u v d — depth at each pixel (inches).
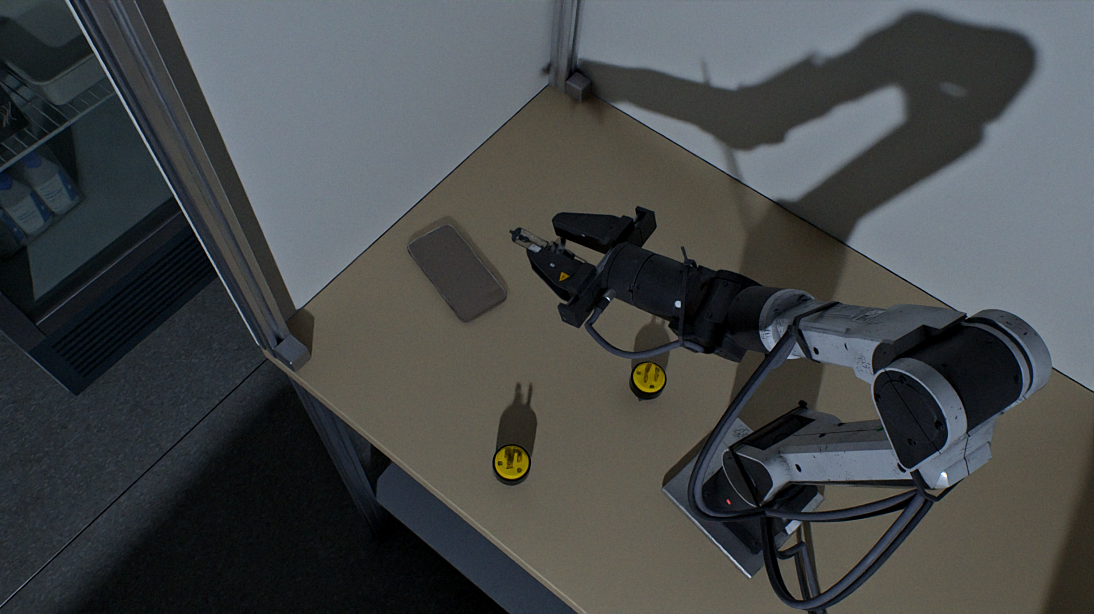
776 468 28.33
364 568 67.15
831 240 42.88
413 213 42.44
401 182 40.22
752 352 39.23
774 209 43.74
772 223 43.26
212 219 28.53
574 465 35.91
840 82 36.11
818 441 26.78
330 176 34.97
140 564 66.44
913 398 19.69
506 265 41.08
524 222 42.49
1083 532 35.50
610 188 43.92
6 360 74.97
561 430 36.72
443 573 67.26
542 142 45.34
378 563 67.41
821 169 40.30
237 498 69.57
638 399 37.42
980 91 32.26
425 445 36.05
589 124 46.20
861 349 21.91
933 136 35.00
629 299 31.11
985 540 35.11
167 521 68.30
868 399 38.26
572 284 31.29
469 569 58.89
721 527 34.39
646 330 39.56
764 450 29.13
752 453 29.30
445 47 36.54
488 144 45.08
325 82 31.15
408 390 37.35
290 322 38.83
